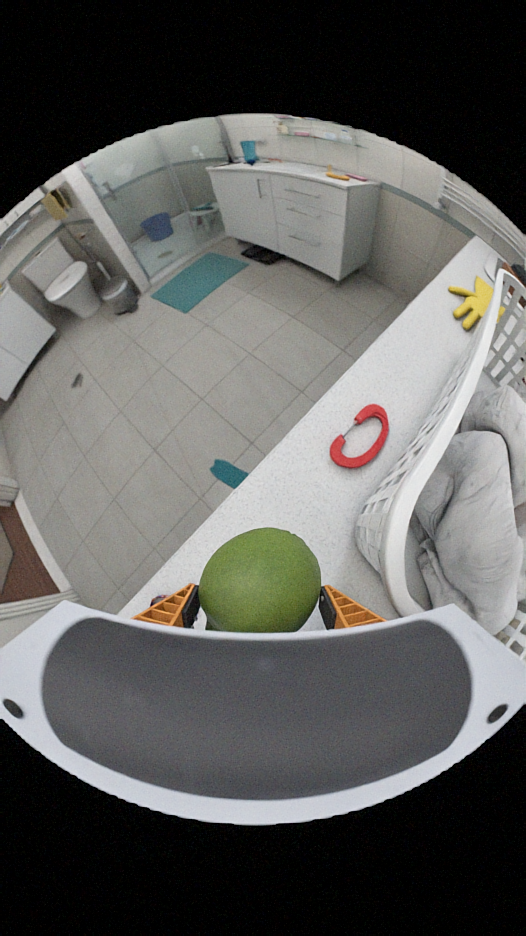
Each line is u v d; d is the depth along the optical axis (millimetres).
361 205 726
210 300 1471
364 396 349
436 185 306
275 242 1275
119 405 1414
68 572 1295
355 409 348
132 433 1373
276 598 118
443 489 239
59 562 1312
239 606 118
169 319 1480
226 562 131
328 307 1375
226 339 1402
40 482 1416
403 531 113
